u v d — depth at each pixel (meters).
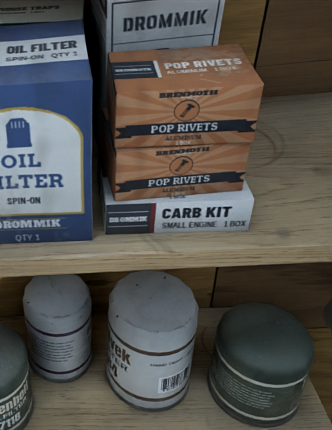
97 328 0.759
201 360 0.711
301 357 0.594
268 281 0.745
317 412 0.651
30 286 0.671
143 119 0.389
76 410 0.671
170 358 0.608
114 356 0.647
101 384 0.695
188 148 0.402
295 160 0.499
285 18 0.539
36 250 0.436
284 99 0.578
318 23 0.542
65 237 0.438
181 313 0.599
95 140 0.548
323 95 0.577
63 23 0.432
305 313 0.780
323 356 0.832
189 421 0.652
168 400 0.654
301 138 0.524
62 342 0.655
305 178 0.479
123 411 0.666
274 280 0.743
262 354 0.598
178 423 0.651
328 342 0.814
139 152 0.402
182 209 0.426
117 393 0.677
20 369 0.611
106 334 0.750
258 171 0.491
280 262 0.431
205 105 0.382
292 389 0.604
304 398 0.664
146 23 0.435
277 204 0.457
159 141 0.399
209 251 0.425
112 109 0.407
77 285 0.664
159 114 0.387
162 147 0.402
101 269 0.436
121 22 0.434
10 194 0.417
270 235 0.430
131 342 0.605
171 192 0.424
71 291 0.657
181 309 0.602
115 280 0.745
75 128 0.381
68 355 0.671
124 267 0.435
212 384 0.667
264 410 0.623
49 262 0.432
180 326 0.590
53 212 0.424
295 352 0.597
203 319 0.758
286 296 0.761
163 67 0.401
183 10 0.431
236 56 0.404
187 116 0.387
